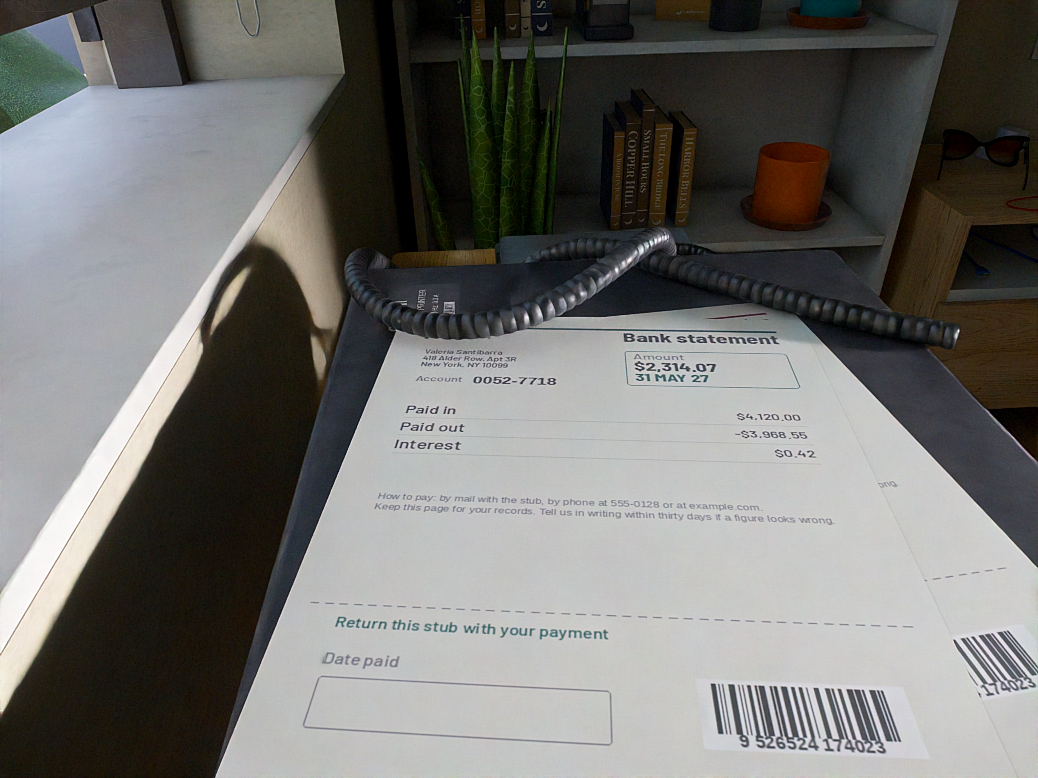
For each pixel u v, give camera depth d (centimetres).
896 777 19.7
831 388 34.7
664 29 125.9
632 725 21.2
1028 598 24.5
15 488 27.6
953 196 132.0
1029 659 22.6
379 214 109.6
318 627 24.3
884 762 20.0
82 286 41.7
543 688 22.2
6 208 52.7
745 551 26.5
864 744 20.5
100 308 39.4
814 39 117.4
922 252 137.3
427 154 143.8
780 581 25.3
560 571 26.0
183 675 36.2
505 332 37.7
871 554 26.2
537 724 21.3
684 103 150.2
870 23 127.2
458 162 154.9
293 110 73.2
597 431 32.5
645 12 140.4
